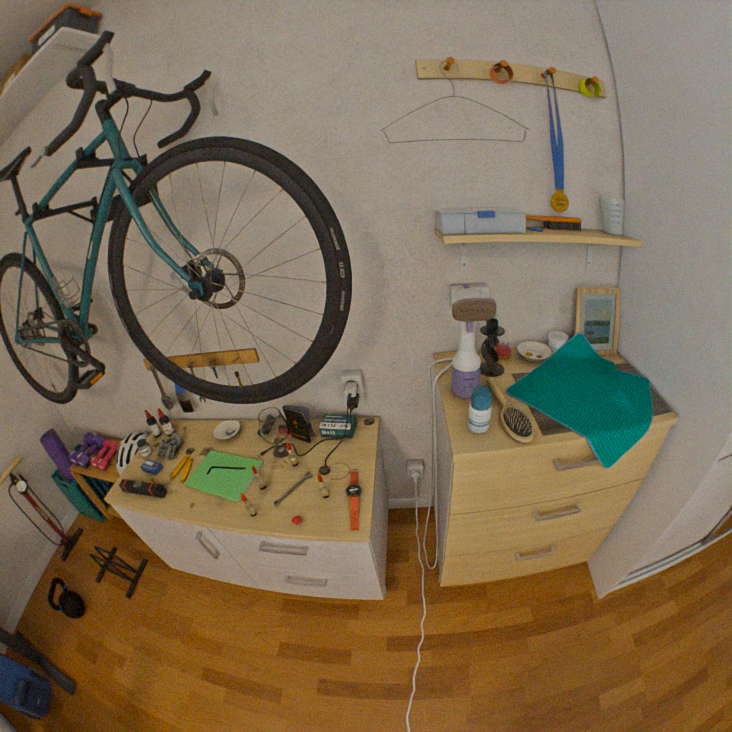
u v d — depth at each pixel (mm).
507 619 869
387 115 704
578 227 738
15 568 737
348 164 778
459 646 817
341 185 808
